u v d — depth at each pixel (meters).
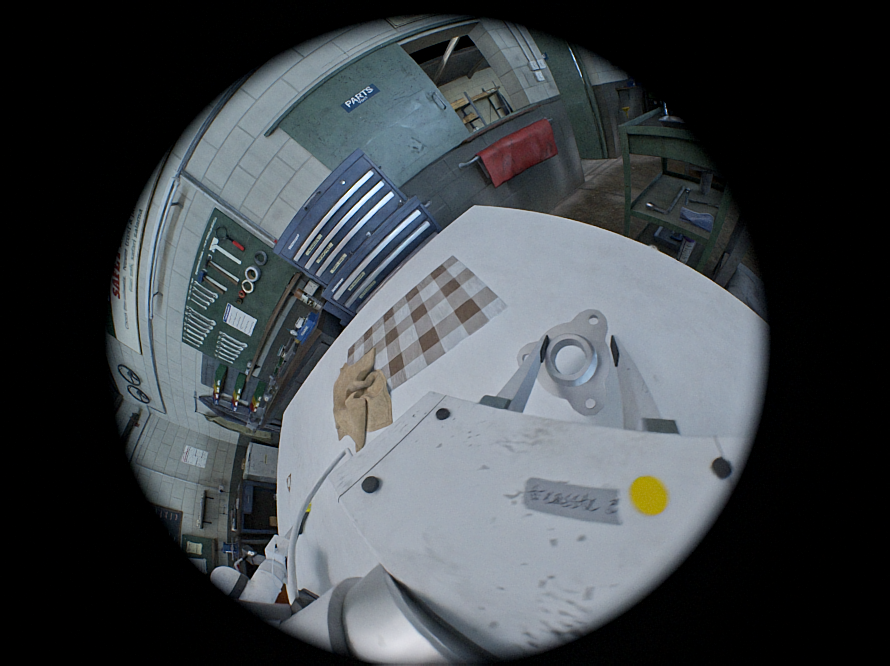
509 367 0.272
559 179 1.233
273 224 0.810
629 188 0.393
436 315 0.432
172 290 0.570
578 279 0.256
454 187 1.108
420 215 0.780
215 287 0.754
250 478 1.665
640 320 0.169
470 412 0.068
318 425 0.567
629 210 0.474
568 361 0.219
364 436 0.385
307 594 0.178
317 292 1.257
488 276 0.393
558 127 0.834
